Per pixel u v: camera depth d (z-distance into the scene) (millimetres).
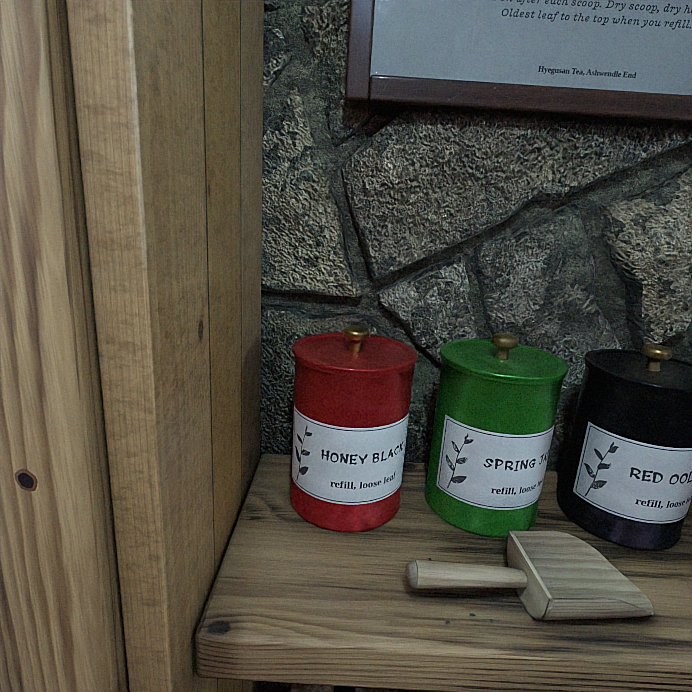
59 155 196
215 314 339
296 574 383
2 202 197
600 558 402
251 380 485
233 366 403
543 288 528
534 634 342
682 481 418
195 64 267
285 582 374
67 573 249
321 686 603
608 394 426
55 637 262
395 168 482
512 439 412
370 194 494
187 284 277
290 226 513
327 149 497
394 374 401
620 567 414
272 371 547
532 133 469
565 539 401
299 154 494
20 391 220
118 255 218
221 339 359
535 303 532
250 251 442
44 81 186
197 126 277
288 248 518
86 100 200
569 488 475
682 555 433
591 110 441
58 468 232
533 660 327
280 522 443
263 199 507
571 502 472
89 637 261
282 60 461
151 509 256
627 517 431
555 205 517
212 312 331
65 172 200
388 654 327
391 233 504
